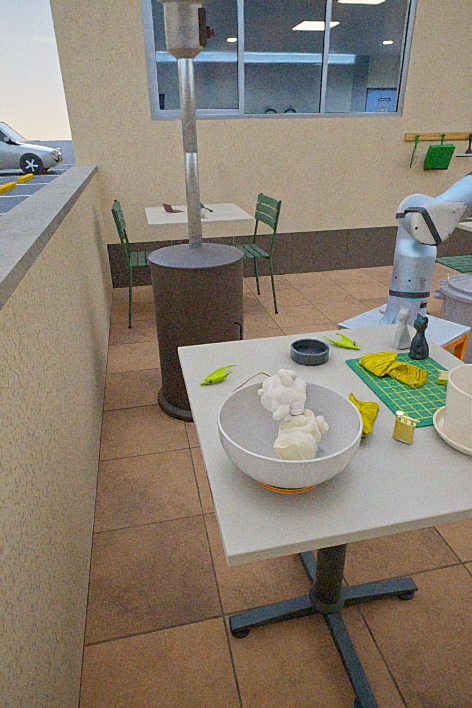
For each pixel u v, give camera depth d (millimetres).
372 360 1091
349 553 1519
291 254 4315
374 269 4493
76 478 1432
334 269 4480
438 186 4342
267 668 1201
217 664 1212
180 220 2966
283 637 1273
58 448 1229
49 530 1045
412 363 1133
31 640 836
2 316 878
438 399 983
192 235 2012
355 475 780
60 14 3181
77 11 3193
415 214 1283
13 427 870
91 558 1520
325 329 3191
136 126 3582
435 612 1330
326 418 837
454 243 4639
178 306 1979
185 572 1464
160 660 1223
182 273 1903
